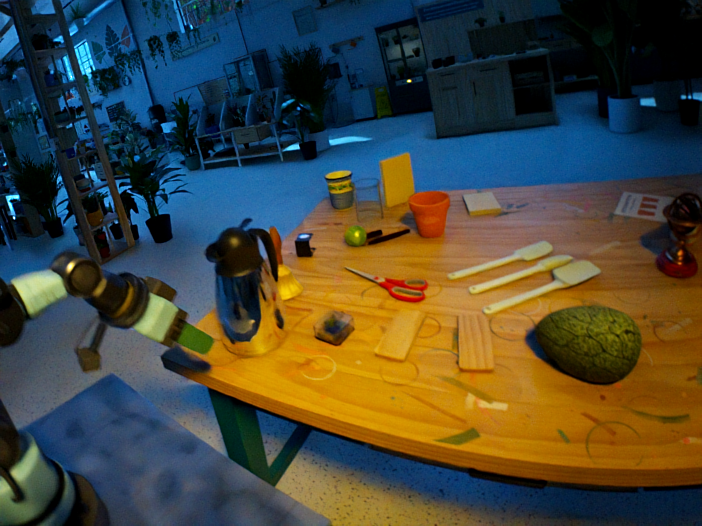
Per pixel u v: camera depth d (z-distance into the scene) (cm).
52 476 34.0
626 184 50.7
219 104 640.8
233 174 546.9
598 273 36.0
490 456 25.4
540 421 24.9
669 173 112.9
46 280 36.3
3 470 29.1
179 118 656.5
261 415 123.5
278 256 74.6
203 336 46.0
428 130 439.4
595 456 16.6
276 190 402.9
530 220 61.2
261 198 391.7
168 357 66.6
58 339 224.6
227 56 870.7
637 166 141.9
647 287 27.8
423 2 527.2
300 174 435.3
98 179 949.1
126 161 359.0
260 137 547.4
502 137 310.1
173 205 474.8
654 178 45.1
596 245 42.8
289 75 507.6
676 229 25.8
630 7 147.5
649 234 35.0
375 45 619.4
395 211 94.0
